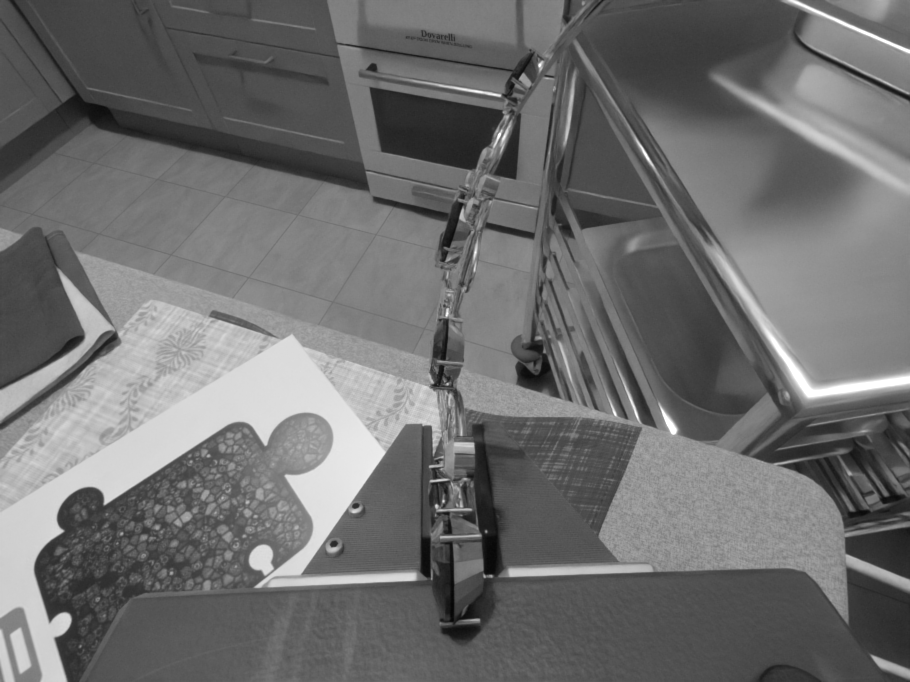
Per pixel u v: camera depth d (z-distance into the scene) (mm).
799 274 387
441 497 71
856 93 512
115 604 258
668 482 314
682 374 680
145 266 1663
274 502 283
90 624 254
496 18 1144
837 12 503
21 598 262
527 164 1419
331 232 1715
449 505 71
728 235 413
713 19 610
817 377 338
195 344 387
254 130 1738
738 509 304
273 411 315
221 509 283
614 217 1565
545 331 1138
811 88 521
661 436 332
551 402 349
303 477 291
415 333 1463
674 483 314
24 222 1810
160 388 367
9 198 1888
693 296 752
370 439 302
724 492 309
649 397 617
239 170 1925
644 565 74
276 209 1792
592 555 77
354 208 1777
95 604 259
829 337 355
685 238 433
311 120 1619
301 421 311
